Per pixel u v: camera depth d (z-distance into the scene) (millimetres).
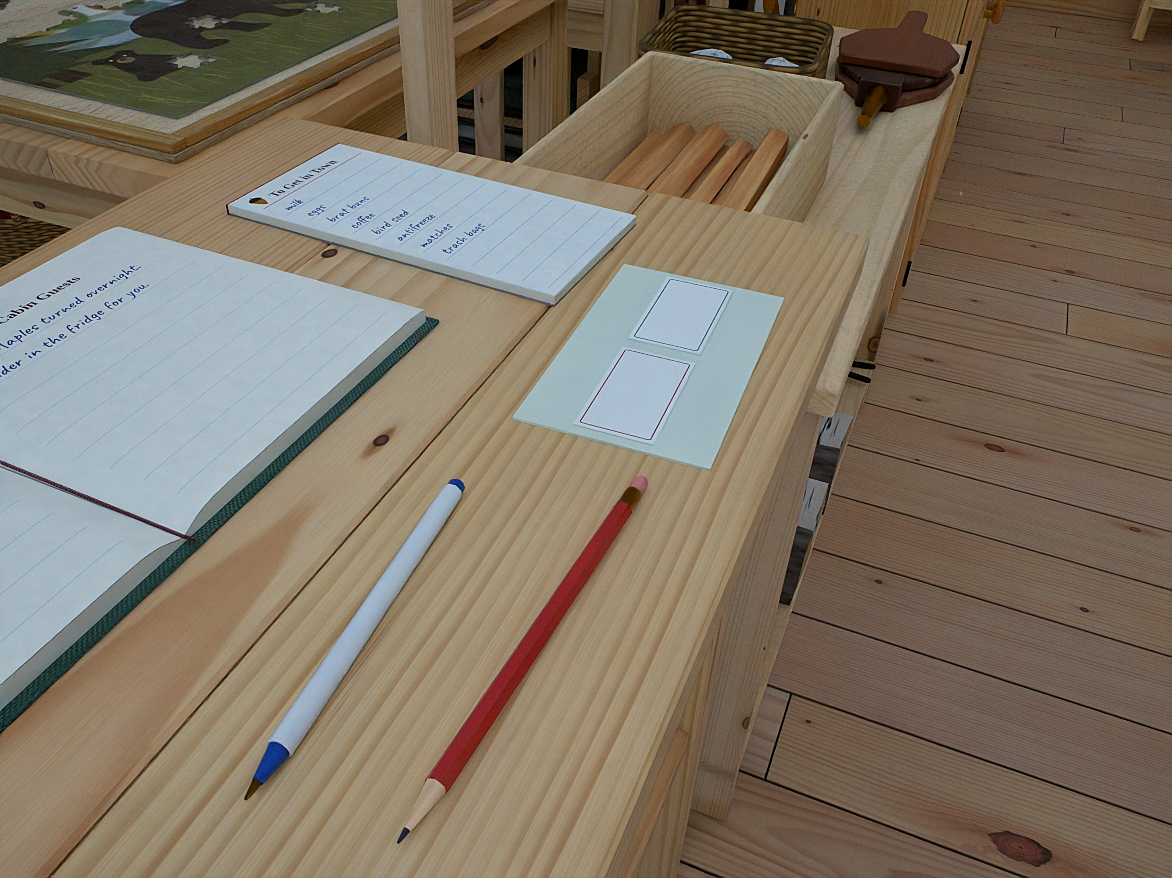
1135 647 1328
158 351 438
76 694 308
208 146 741
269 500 381
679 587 352
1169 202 2464
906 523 1506
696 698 749
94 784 284
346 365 434
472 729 295
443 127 762
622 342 474
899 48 1240
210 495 366
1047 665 1299
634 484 385
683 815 867
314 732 300
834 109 919
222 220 563
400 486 389
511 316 492
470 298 504
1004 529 1502
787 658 1294
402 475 399
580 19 1508
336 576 351
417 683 316
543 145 797
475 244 537
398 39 929
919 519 1514
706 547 368
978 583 1412
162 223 558
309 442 407
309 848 271
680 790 826
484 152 1717
